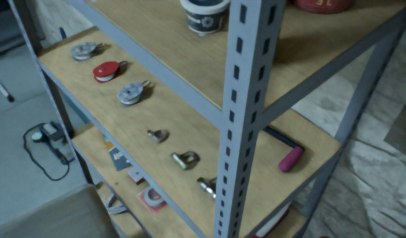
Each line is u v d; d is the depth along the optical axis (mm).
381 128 898
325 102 989
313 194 1230
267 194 906
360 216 1117
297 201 1332
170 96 1120
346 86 912
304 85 555
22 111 2352
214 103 519
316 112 1033
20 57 2685
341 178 1094
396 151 900
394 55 782
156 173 943
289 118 1066
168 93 1128
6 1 2829
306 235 1403
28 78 2546
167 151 987
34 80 2534
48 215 1225
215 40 609
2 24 2598
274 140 1014
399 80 802
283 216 1293
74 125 2281
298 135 1026
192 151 988
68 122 1533
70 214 1227
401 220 1003
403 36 749
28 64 2638
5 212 1910
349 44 603
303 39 612
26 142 2195
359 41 612
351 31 625
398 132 842
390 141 870
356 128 955
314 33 622
